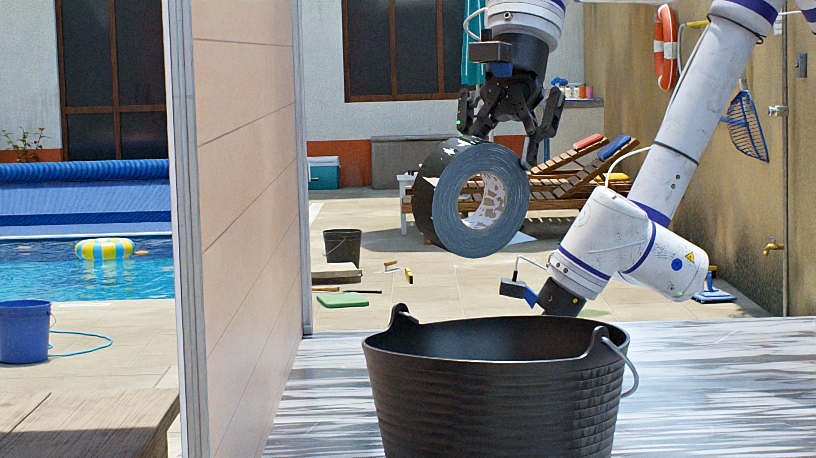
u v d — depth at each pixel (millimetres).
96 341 8504
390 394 1994
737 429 2522
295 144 3440
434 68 18185
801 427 2523
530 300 2758
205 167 1844
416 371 1948
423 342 2208
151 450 2518
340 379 3004
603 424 1995
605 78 16032
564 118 16233
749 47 2907
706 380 2898
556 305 2731
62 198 16123
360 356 3227
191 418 1626
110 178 16350
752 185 9131
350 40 18156
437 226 2010
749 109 9078
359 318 8997
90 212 15892
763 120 8792
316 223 14194
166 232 14745
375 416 2688
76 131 18269
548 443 1943
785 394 2763
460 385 1924
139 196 16115
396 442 2011
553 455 1951
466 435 1938
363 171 18146
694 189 11053
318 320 8970
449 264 11179
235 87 2211
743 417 2602
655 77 12696
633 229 2707
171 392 2823
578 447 1967
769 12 2897
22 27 18022
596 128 16242
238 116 2240
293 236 3291
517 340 2226
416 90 18211
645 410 2673
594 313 8918
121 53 18178
